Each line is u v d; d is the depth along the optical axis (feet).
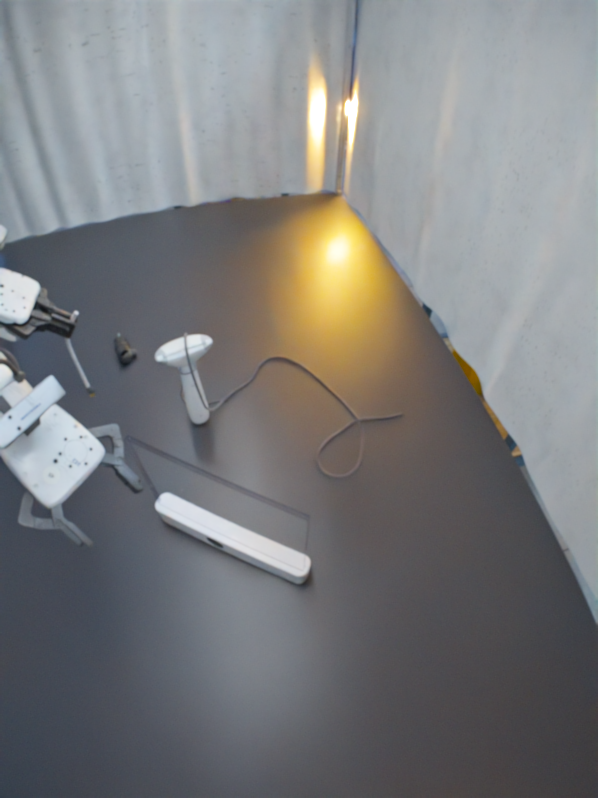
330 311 3.471
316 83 3.885
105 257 3.989
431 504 2.423
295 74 3.774
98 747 1.551
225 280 3.716
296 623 1.998
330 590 2.109
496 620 1.993
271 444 2.659
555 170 1.846
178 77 3.509
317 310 3.474
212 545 2.242
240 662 1.868
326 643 1.938
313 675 1.840
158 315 3.407
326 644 1.935
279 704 1.749
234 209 4.611
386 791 1.492
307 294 3.606
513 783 1.467
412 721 1.696
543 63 1.615
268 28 3.333
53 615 1.932
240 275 3.767
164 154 4.171
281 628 1.981
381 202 3.990
